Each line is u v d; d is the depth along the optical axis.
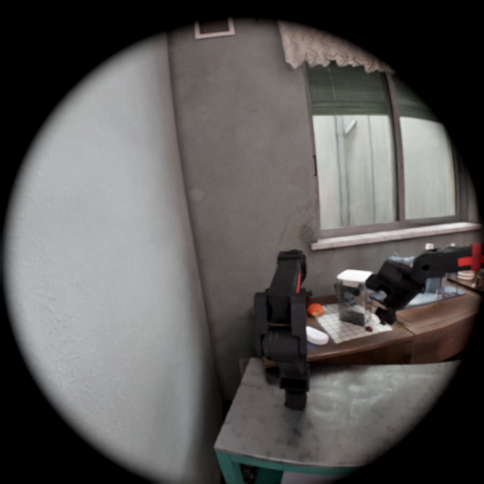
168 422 0.468
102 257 0.329
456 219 1.268
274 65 0.918
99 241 0.325
